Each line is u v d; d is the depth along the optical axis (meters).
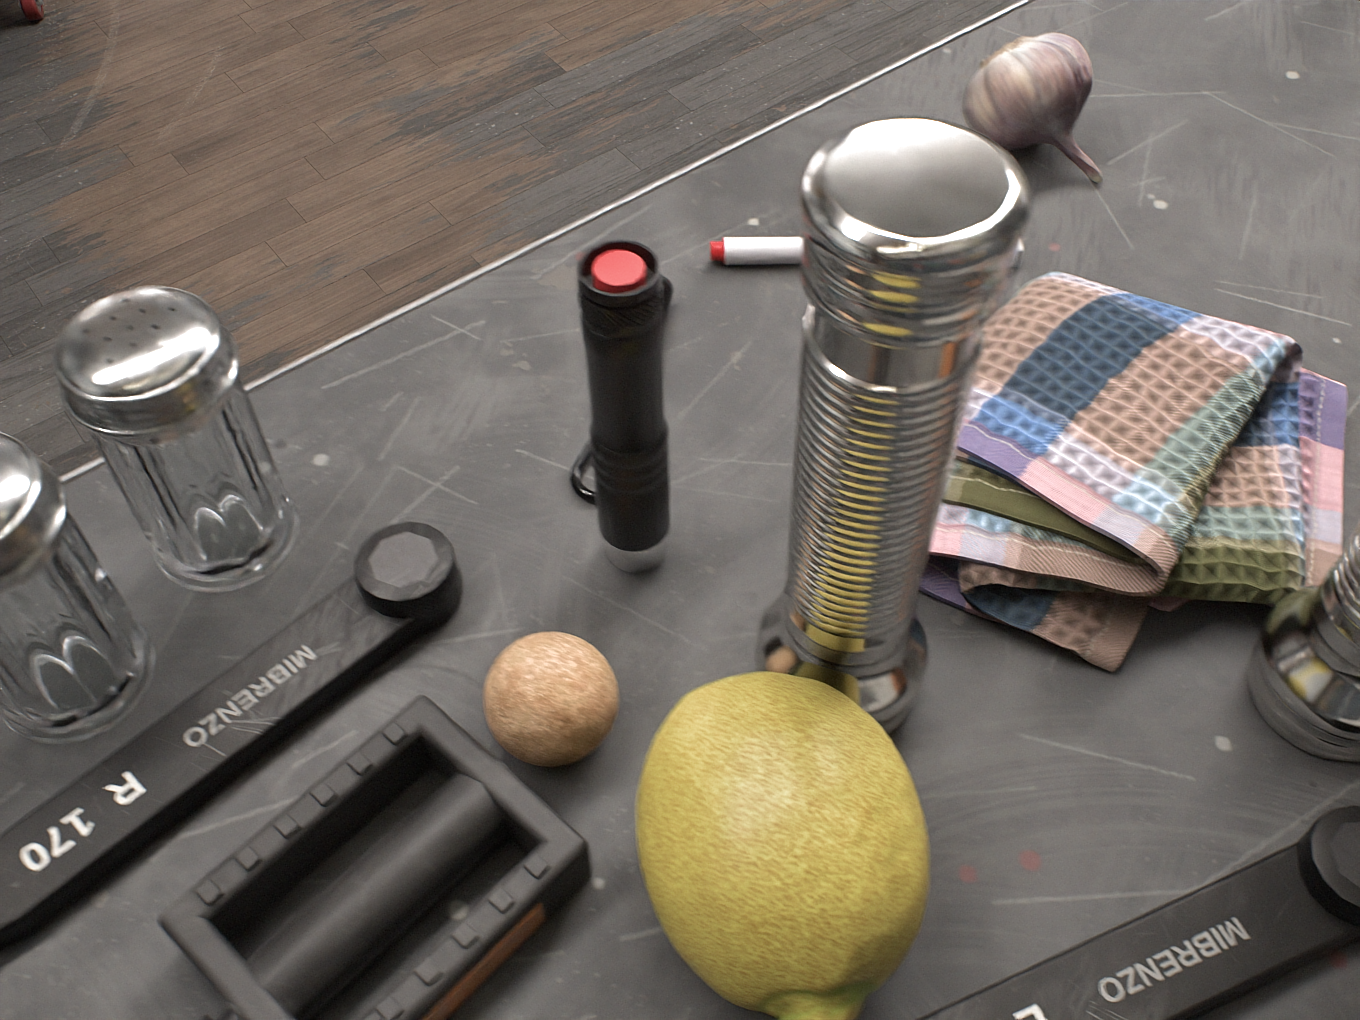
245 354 1.684
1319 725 0.397
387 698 0.427
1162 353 0.466
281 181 1.886
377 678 0.432
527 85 2.015
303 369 0.514
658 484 0.420
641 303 0.357
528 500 0.475
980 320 0.279
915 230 0.260
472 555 0.461
